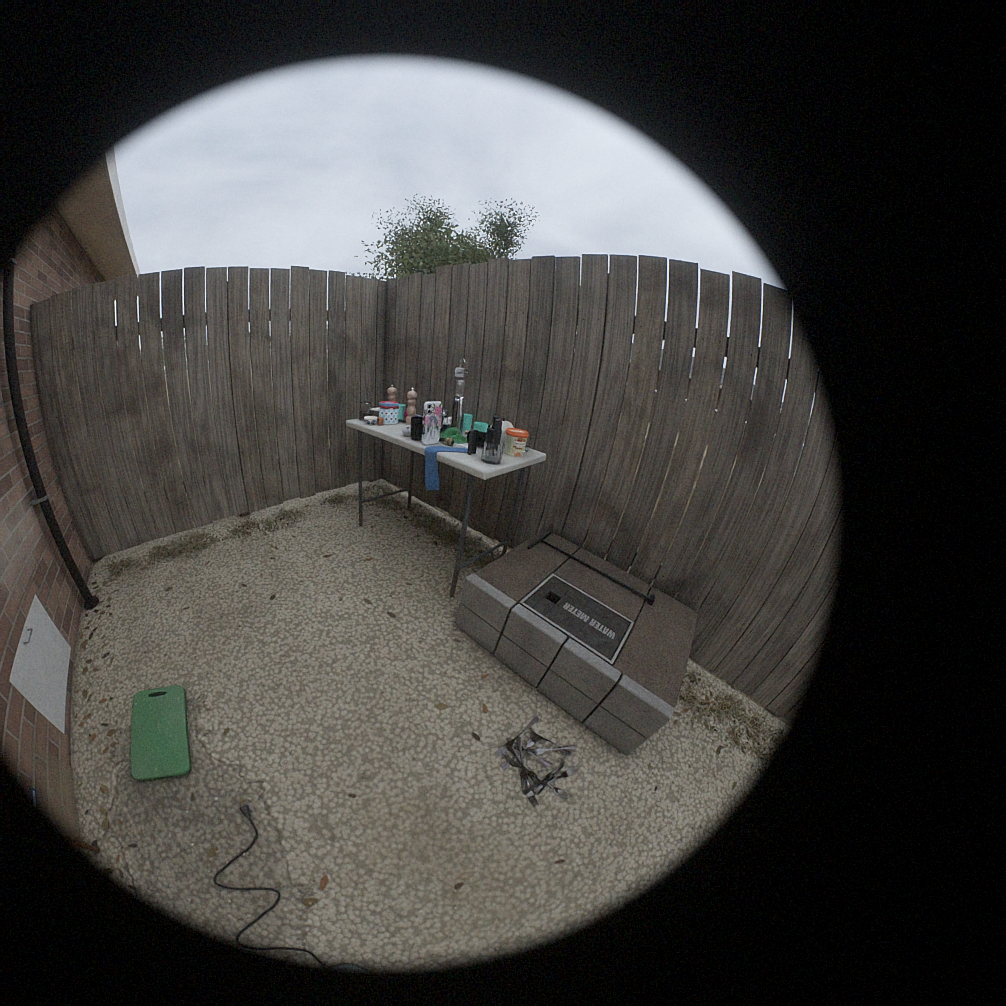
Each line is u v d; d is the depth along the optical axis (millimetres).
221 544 1971
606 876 388
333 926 360
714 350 725
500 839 598
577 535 1544
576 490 1490
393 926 369
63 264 1080
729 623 865
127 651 1113
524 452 1470
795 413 492
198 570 1711
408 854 580
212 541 1996
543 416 1530
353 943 315
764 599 709
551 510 1646
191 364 1621
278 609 1497
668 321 846
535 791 720
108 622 1235
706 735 697
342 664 1235
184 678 1066
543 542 1555
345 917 390
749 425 691
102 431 1416
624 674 814
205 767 757
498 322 1551
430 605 1569
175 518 1942
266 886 445
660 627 971
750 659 752
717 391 774
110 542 1672
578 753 821
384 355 2448
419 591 1663
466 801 729
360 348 2291
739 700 754
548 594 1235
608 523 1372
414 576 1774
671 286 765
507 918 356
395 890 475
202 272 1389
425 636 1387
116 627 1220
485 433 1474
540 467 1635
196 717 923
